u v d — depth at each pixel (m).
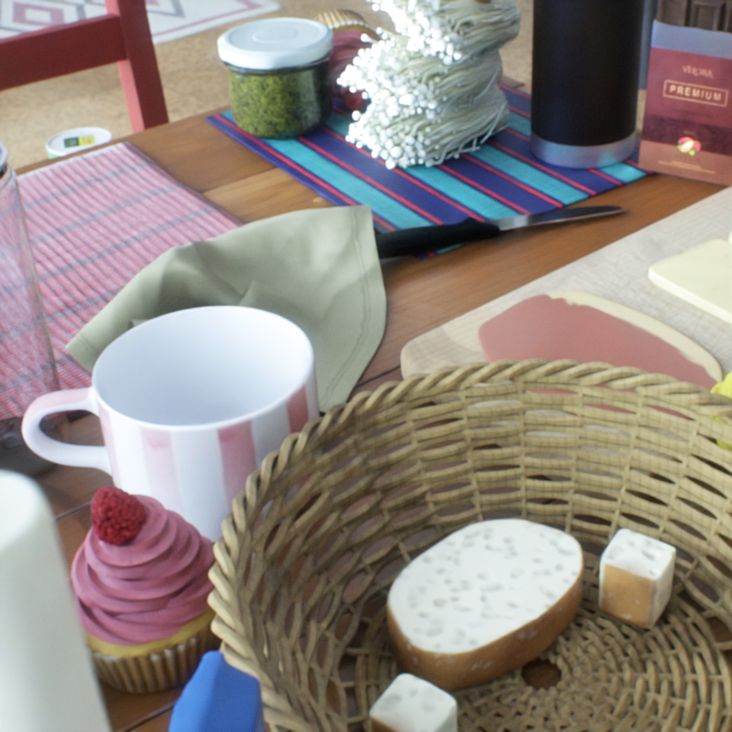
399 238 0.739
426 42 0.805
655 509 0.510
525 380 0.524
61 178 0.876
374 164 0.866
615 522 0.519
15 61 1.315
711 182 0.810
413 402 0.519
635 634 0.474
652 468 0.514
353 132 0.876
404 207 0.805
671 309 0.652
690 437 0.502
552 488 0.527
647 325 0.636
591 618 0.485
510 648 0.454
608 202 0.798
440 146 0.854
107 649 0.454
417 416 0.520
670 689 0.452
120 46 1.370
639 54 0.813
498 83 0.982
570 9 0.780
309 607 0.474
